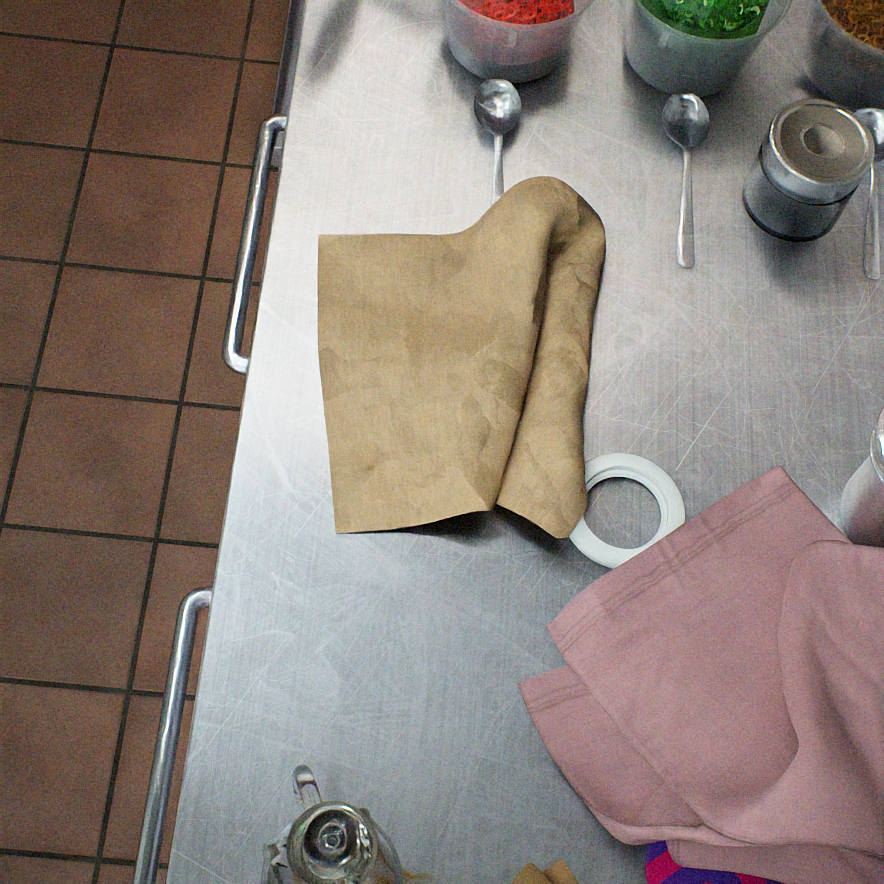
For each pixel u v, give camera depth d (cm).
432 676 82.4
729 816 75.3
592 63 104.0
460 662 82.9
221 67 209.8
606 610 83.0
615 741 80.9
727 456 90.3
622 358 92.9
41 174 198.9
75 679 167.2
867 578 83.9
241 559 84.7
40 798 160.8
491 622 84.1
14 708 165.2
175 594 172.8
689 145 100.3
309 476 87.5
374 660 82.5
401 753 80.2
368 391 89.4
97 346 187.3
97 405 183.5
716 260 97.0
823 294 96.4
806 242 98.2
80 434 181.4
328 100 100.6
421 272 94.4
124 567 173.9
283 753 79.7
